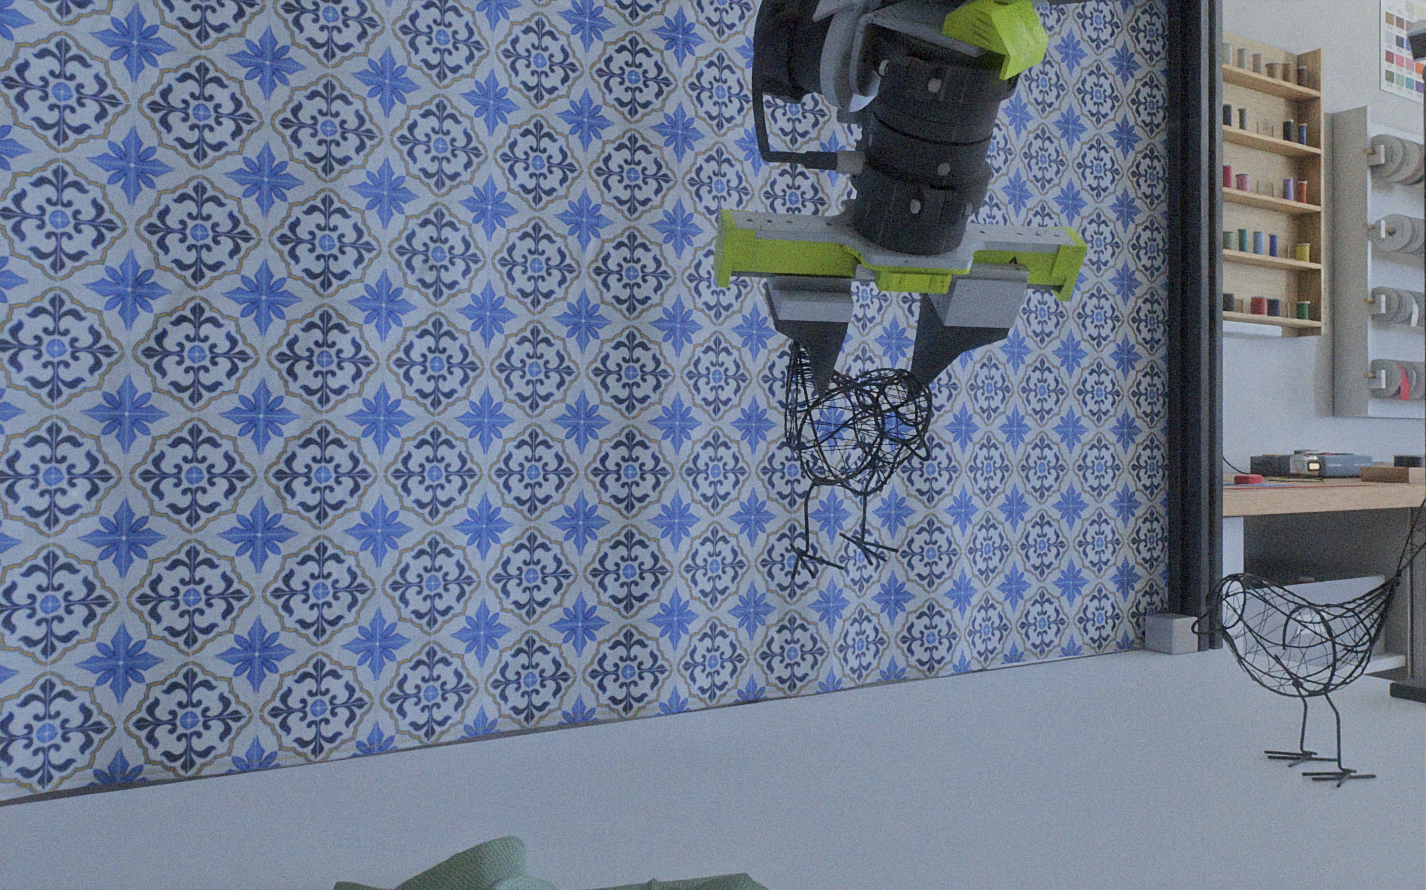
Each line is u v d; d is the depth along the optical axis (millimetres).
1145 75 1184
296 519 732
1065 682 997
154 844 585
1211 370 1168
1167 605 1192
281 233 733
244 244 723
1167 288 1197
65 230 675
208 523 709
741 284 920
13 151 658
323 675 738
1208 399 1158
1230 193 2284
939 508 1023
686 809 649
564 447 843
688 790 683
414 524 775
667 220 880
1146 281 1178
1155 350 1183
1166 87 1202
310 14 744
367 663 755
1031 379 1101
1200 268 1155
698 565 891
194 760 702
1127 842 602
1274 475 2150
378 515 760
